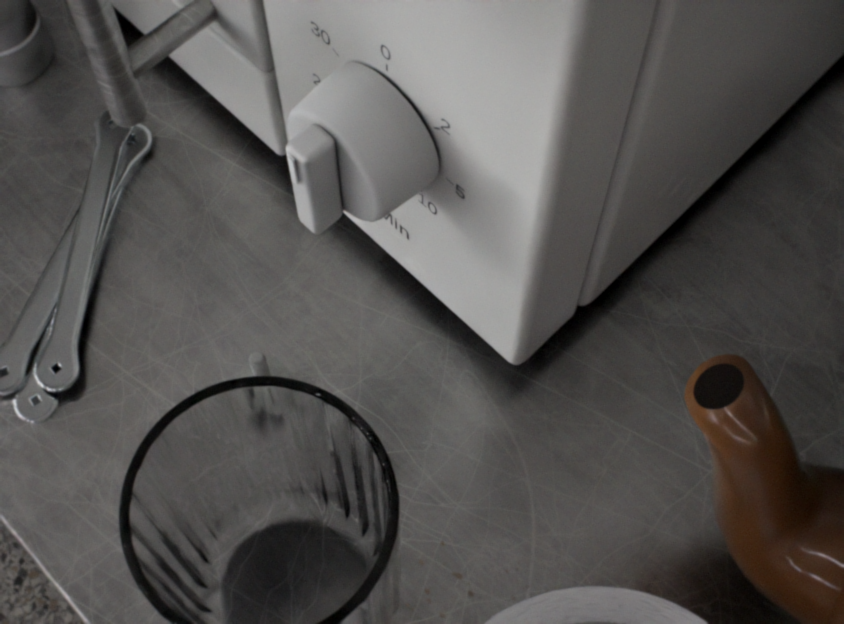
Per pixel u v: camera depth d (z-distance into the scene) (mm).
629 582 350
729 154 383
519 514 360
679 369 382
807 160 419
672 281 396
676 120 303
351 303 393
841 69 438
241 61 365
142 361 383
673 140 315
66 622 1223
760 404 254
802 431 372
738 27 289
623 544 355
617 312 391
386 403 377
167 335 387
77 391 378
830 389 378
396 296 394
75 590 348
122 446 370
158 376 381
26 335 382
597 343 386
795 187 413
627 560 353
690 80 288
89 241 395
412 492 363
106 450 369
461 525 358
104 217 400
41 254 401
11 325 389
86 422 373
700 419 254
